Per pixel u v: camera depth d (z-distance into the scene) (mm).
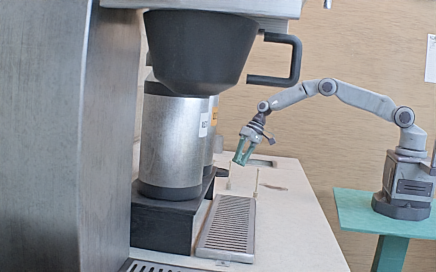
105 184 589
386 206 1275
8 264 523
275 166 1869
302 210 1247
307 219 1163
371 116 2083
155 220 845
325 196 2166
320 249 944
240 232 962
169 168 862
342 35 2042
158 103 848
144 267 710
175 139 854
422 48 2003
